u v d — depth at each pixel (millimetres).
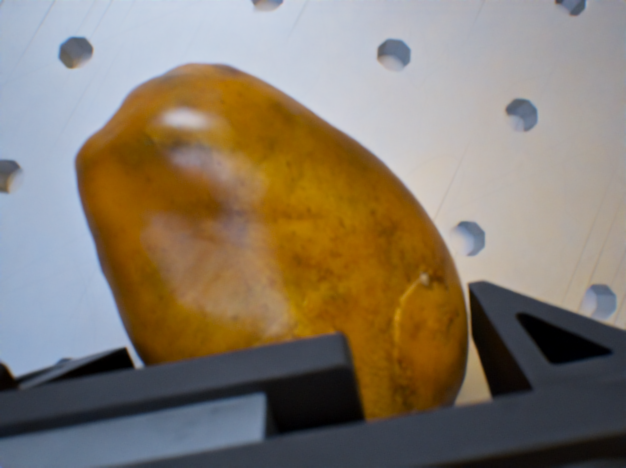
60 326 171
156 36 184
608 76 189
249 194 104
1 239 173
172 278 103
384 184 117
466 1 191
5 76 180
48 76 181
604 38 191
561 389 55
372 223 111
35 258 173
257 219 104
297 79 184
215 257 104
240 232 104
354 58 186
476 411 55
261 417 64
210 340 101
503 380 107
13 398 72
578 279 180
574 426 51
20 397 72
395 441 53
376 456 52
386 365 104
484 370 123
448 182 182
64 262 173
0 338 170
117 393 69
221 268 103
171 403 67
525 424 52
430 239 118
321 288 104
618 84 189
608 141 186
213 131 105
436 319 112
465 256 179
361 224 110
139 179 105
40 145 178
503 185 183
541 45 190
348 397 68
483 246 181
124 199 106
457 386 118
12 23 182
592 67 190
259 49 185
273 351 71
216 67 117
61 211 175
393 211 115
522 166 184
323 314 103
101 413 68
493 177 183
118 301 109
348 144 120
